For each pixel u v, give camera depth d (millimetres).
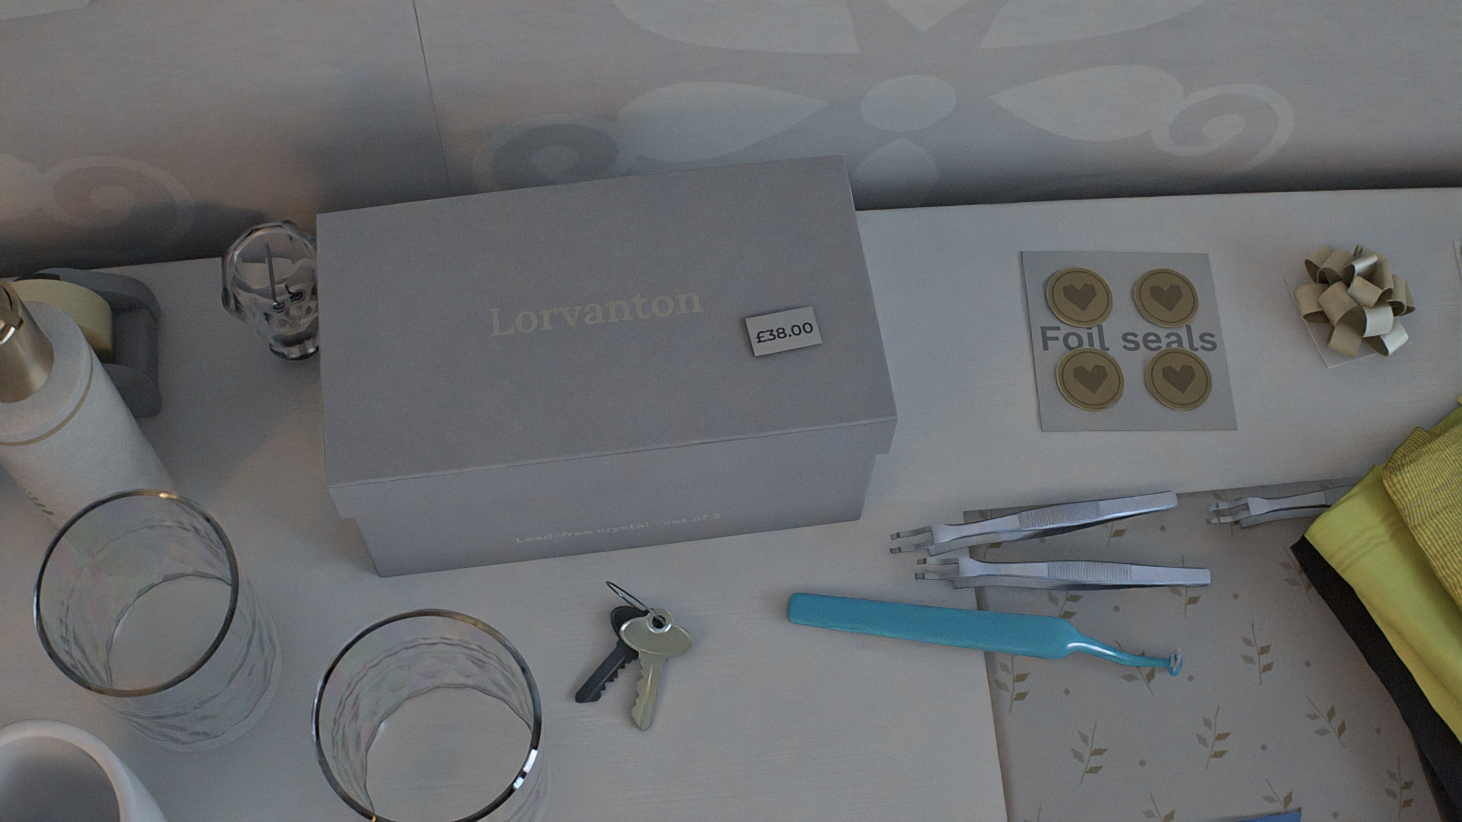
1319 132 805
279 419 745
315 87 709
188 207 780
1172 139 804
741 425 631
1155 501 729
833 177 678
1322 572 711
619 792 679
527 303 650
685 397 635
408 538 679
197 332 762
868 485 698
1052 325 773
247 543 720
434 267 656
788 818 676
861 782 683
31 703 685
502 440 626
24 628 699
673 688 698
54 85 682
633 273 657
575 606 712
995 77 748
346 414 629
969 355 766
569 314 649
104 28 654
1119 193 845
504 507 664
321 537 722
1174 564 725
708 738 689
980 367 764
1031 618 694
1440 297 788
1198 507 737
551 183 795
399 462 621
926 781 683
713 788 680
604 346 643
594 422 630
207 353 758
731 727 691
